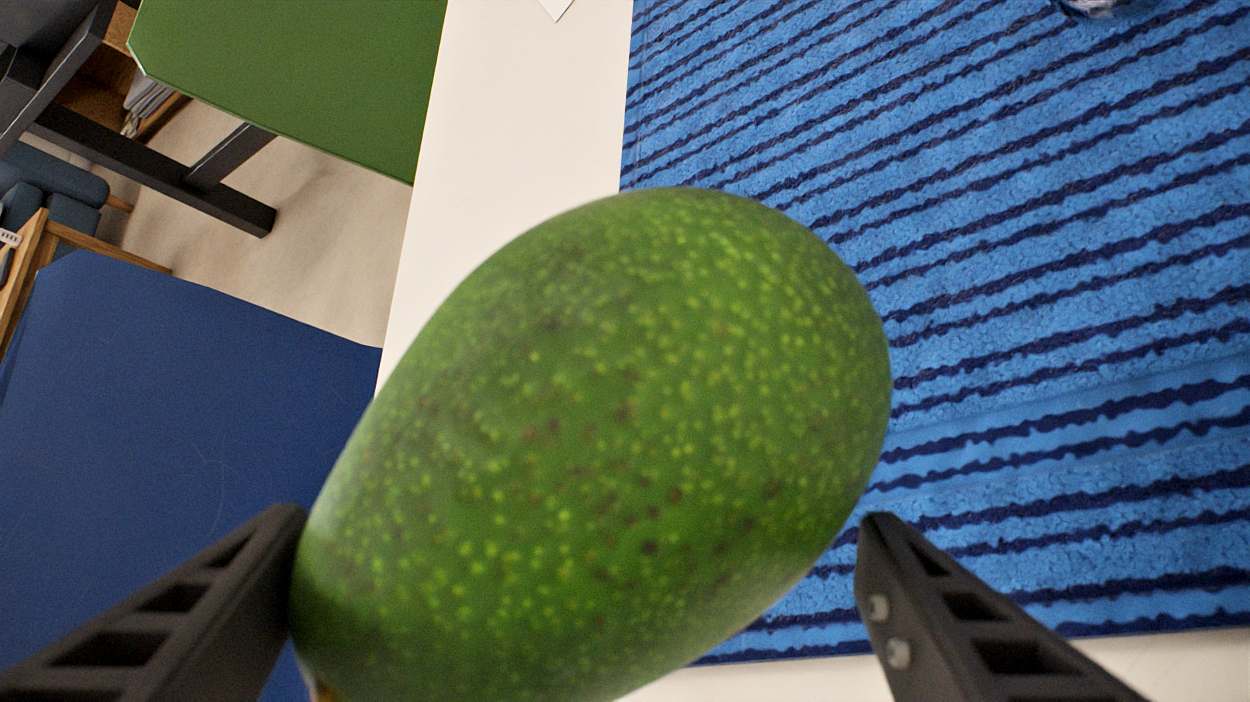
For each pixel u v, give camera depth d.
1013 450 0.251
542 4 0.526
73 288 0.787
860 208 0.316
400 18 1.068
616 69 0.454
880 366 0.138
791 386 0.124
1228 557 0.210
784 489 0.124
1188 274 0.237
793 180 0.342
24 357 0.759
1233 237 0.233
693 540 0.119
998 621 0.121
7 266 3.007
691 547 0.120
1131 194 0.254
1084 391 0.244
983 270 0.276
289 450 0.861
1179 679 0.211
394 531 0.121
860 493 0.140
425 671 0.121
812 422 0.125
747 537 0.123
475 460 0.119
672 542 0.119
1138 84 0.264
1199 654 0.211
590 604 0.119
